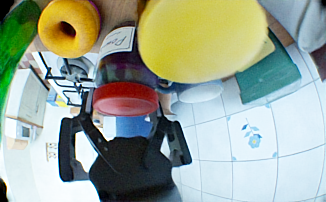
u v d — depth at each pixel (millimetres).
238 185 231
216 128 346
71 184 1118
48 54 139
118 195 58
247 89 117
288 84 64
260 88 99
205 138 384
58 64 184
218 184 295
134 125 408
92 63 235
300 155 95
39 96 999
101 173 64
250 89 113
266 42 81
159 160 98
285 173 118
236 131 279
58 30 66
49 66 175
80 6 51
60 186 945
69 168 50
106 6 83
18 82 436
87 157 1521
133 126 407
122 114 137
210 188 320
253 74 108
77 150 1453
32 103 792
